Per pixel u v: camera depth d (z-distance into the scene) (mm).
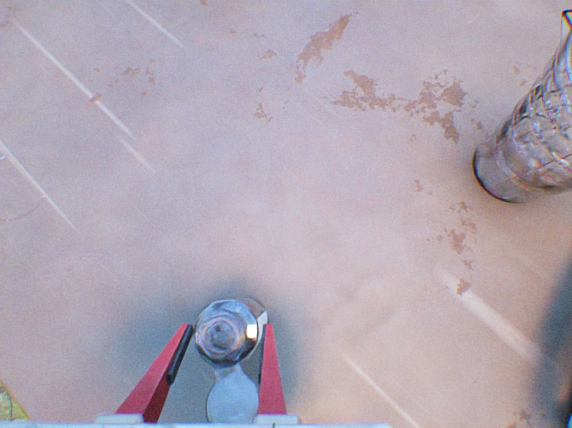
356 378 229
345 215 261
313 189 267
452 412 224
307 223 259
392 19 316
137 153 274
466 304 244
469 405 225
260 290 245
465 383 229
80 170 269
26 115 283
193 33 309
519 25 317
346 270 250
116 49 303
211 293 244
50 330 235
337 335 237
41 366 228
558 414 224
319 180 269
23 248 251
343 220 260
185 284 245
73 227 256
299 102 289
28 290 242
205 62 300
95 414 221
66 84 292
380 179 270
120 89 291
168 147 276
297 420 105
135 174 269
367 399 225
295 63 301
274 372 128
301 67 299
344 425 83
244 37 308
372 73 299
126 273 247
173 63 299
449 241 257
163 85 293
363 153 276
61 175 268
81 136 278
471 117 287
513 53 307
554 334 238
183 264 249
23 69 296
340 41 308
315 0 321
